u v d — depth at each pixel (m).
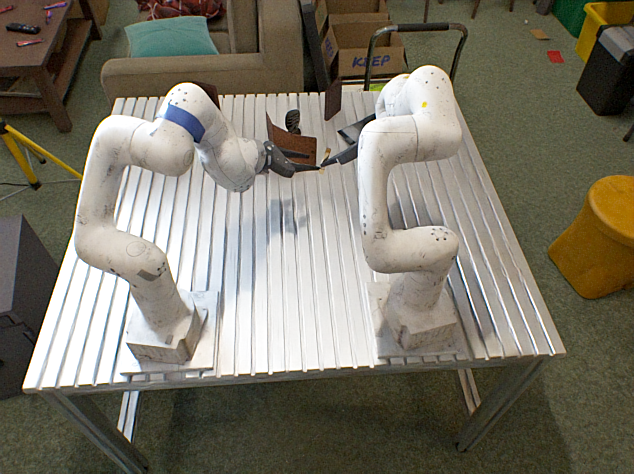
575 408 1.742
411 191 1.345
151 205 1.291
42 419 1.679
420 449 1.640
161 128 0.789
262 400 1.737
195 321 0.998
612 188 1.904
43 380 0.977
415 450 1.638
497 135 2.734
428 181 1.372
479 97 2.968
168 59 2.067
